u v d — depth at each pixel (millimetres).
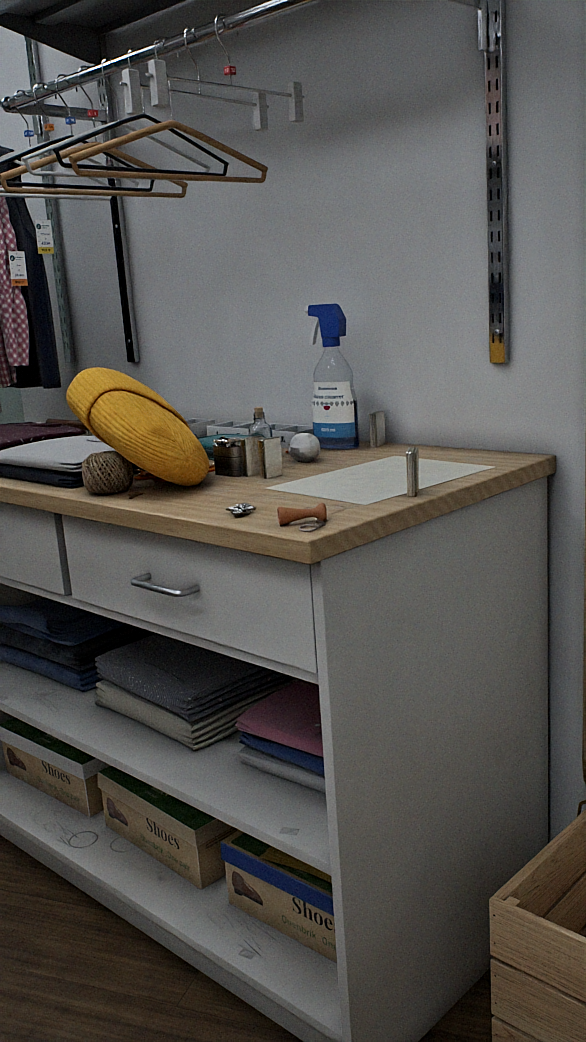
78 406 1412
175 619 1370
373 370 1733
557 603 1572
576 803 1635
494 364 1554
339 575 1161
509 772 1544
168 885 1699
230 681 1636
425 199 1575
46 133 2260
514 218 1471
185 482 1412
